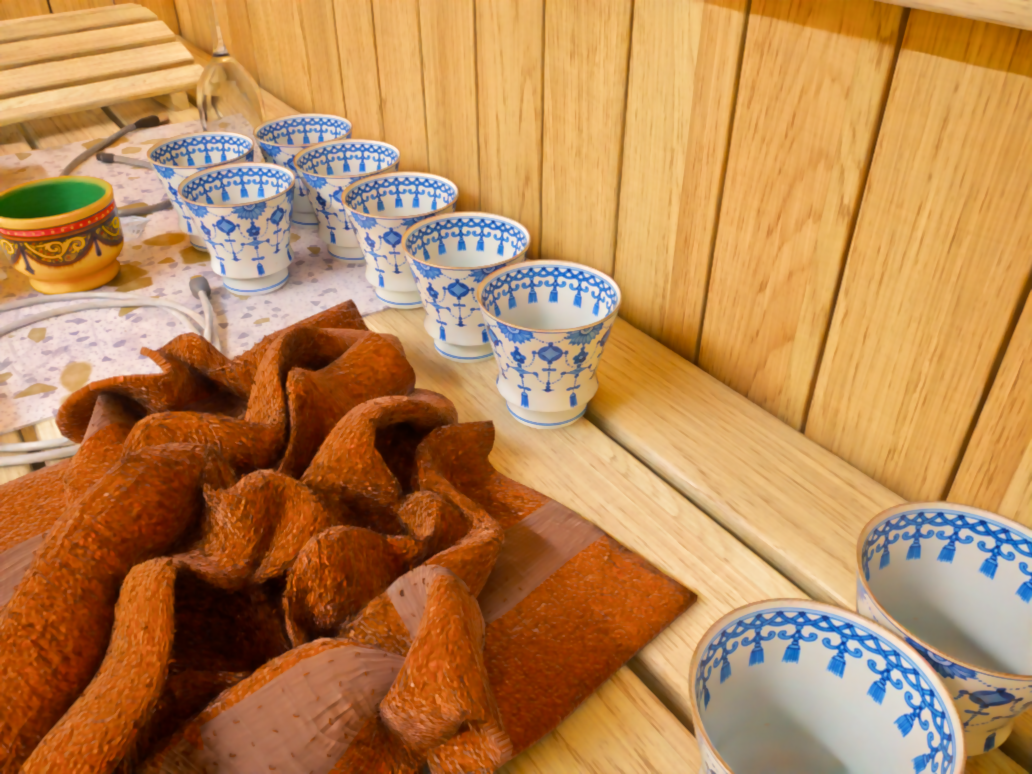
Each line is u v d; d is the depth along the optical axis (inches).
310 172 27.18
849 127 16.81
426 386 21.96
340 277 26.75
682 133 20.65
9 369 22.58
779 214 19.00
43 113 37.47
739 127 19.12
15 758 12.04
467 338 22.07
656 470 19.72
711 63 19.17
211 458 15.52
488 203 29.51
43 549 13.55
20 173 34.29
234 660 14.64
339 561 13.88
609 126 22.82
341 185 25.27
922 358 17.18
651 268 23.35
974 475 17.09
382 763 12.71
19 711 12.17
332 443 16.44
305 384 17.65
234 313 24.94
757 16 17.73
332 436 16.64
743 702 12.47
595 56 22.34
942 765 10.31
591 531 17.33
